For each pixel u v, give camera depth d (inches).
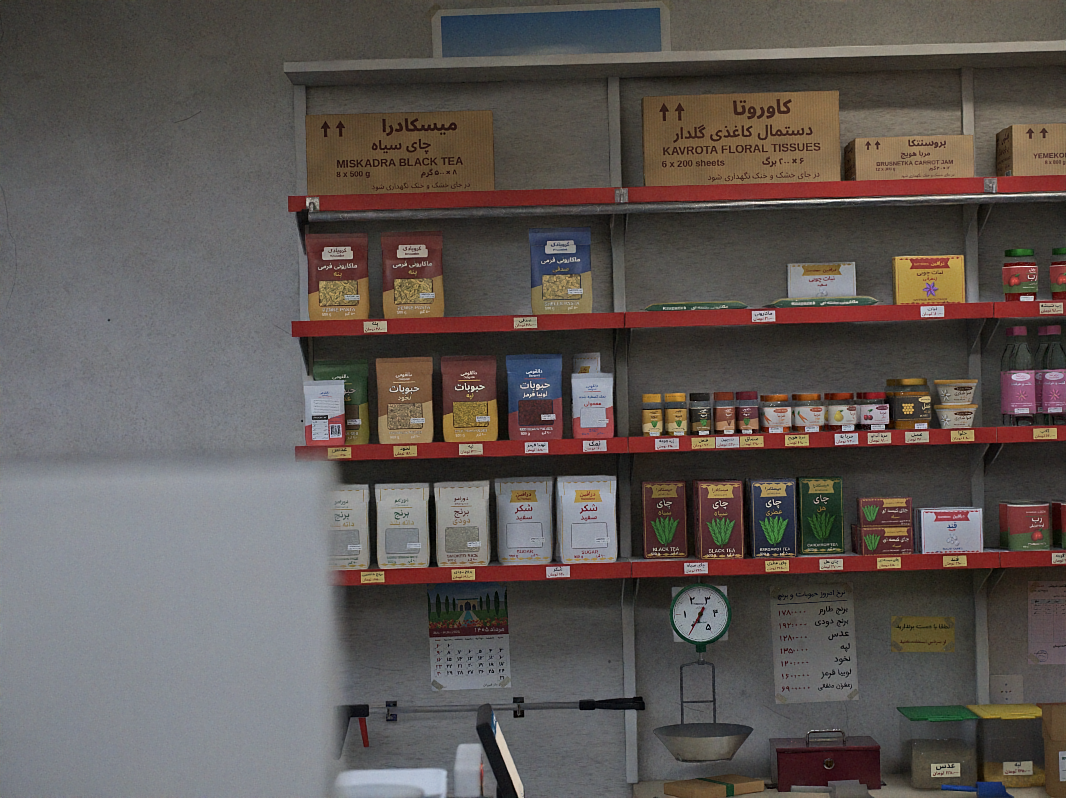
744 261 236.99
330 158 227.43
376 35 237.38
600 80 236.80
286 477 28.80
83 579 28.80
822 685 237.98
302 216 223.56
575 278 227.09
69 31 237.24
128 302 237.47
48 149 237.32
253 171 237.42
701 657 227.96
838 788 222.66
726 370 237.06
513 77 233.97
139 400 237.54
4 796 28.81
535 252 227.65
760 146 228.29
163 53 237.30
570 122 236.81
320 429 227.56
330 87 236.69
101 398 237.53
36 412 237.51
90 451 237.56
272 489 28.80
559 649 237.20
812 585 237.90
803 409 227.46
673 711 238.00
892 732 238.11
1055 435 226.28
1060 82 236.99
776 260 237.00
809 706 238.05
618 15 237.40
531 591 237.14
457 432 227.27
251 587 28.81
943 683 238.09
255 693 28.82
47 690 28.81
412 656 237.14
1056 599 238.02
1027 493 237.28
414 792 112.05
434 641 237.07
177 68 237.32
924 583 238.01
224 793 28.82
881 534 227.10
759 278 237.01
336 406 228.19
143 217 237.41
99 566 28.80
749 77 236.86
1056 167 226.92
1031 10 237.64
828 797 225.51
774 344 237.06
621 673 237.24
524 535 230.47
